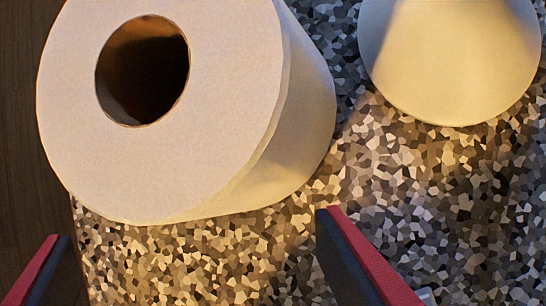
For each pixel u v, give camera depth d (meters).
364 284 0.051
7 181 1.459
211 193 0.142
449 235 0.211
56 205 1.379
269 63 0.140
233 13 0.145
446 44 0.169
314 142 0.196
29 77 1.461
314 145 0.198
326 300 0.225
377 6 0.205
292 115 0.152
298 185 0.224
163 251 0.253
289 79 0.140
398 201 0.219
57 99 0.164
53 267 0.057
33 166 1.422
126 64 0.176
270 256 0.235
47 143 0.164
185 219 0.152
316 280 0.228
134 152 0.151
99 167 0.155
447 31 0.164
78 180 0.158
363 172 0.225
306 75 0.161
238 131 0.141
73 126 0.160
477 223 0.207
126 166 0.152
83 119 0.159
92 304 0.266
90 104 0.158
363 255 0.056
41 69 0.168
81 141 0.158
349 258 0.057
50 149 0.163
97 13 0.161
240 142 0.140
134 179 0.150
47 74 0.166
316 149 0.204
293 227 0.233
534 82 0.203
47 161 1.403
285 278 0.232
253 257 0.238
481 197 0.208
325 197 0.230
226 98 0.143
